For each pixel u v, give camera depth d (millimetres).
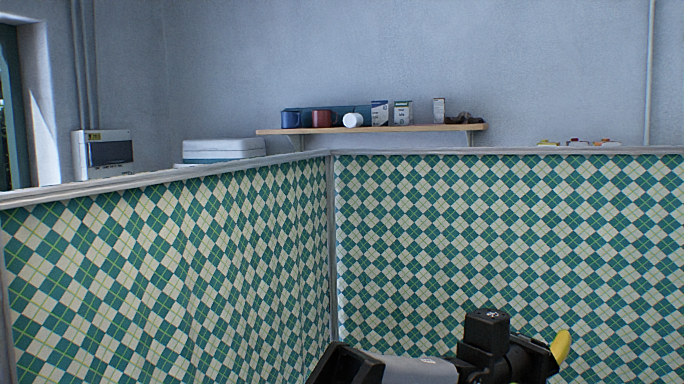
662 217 1269
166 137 2735
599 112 2008
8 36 2076
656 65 1921
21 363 697
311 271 1526
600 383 1370
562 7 2009
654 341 1311
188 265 1009
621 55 1959
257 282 1259
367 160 1556
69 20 2147
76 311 768
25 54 2107
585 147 1290
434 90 2230
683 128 1912
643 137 1964
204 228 1054
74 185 730
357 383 619
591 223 1337
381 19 2274
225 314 1120
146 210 907
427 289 1535
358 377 624
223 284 1111
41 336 721
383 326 1613
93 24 2265
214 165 1032
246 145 2326
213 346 1090
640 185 1275
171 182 954
